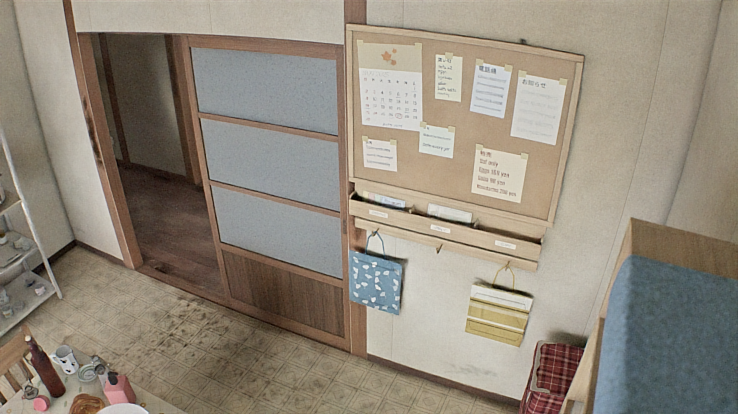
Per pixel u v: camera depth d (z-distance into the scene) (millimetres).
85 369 1845
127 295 3291
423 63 1865
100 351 2843
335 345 2962
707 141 1338
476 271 2253
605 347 718
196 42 2289
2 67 2786
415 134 2030
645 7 1439
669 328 653
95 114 2891
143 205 4285
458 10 1721
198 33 2235
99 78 4482
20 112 3017
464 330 2458
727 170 1094
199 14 2180
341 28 1942
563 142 1779
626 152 1710
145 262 3607
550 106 1741
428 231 2166
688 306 690
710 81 1384
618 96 1628
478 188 2028
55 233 3542
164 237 3880
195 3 2158
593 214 1884
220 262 3031
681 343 626
